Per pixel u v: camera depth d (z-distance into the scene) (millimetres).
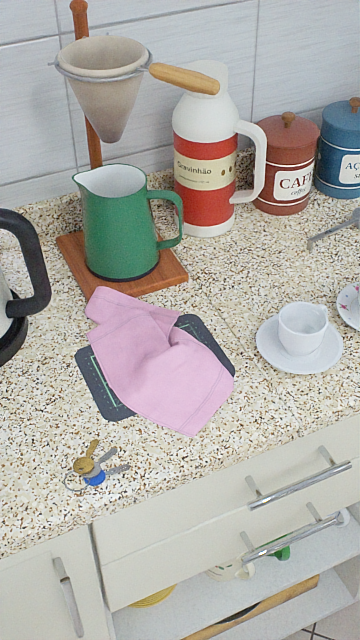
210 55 1021
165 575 965
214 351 900
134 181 967
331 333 904
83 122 1002
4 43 884
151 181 1098
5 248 1061
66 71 787
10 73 912
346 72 1149
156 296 983
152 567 932
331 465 893
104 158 1056
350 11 1076
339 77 1149
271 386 860
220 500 893
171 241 981
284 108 1141
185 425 814
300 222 1106
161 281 982
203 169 991
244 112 1112
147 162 1094
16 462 783
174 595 1240
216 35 1004
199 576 1265
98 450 793
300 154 1043
